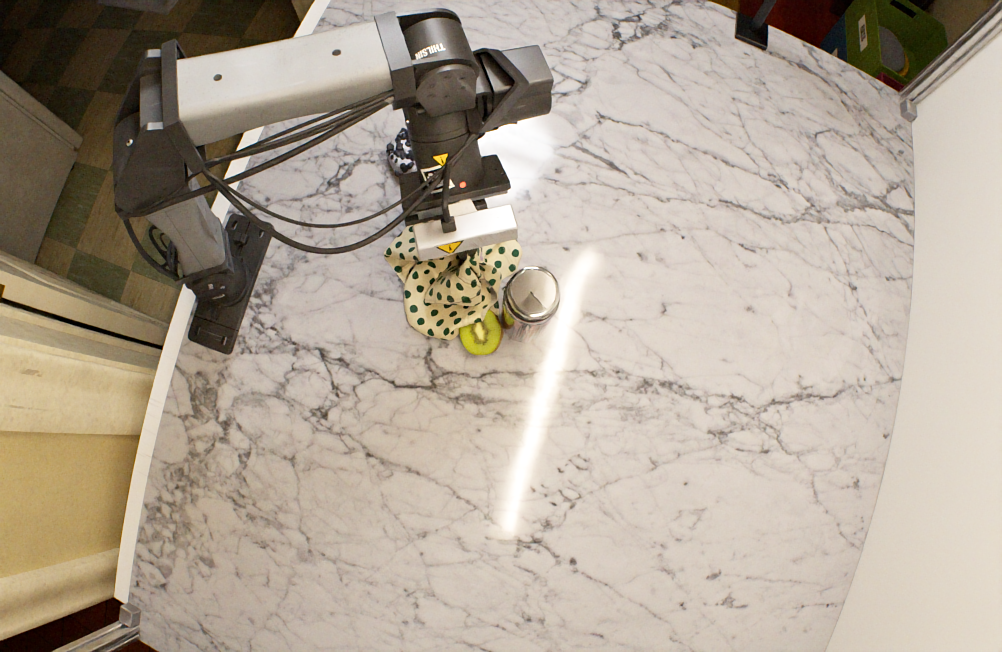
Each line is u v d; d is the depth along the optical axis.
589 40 0.841
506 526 0.734
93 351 0.694
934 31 1.372
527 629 0.711
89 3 1.886
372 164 0.810
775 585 0.713
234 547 0.729
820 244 0.789
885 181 0.807
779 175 0.806
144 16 1.850
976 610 0.416
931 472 0.611
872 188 0.804
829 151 0.814
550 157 0.809
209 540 0.730
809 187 0.803
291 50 0.389
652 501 0.737
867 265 0.784
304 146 0.424
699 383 0.760
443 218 0.510
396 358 0.768
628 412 0.755
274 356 0.769
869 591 0.652
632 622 0.710
